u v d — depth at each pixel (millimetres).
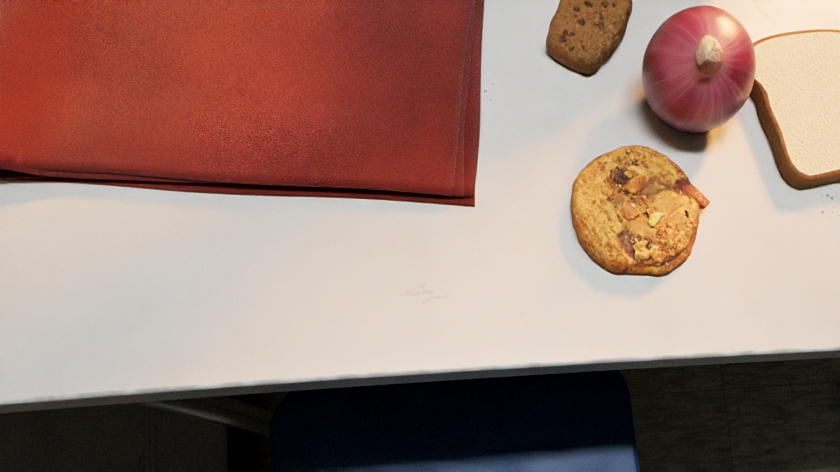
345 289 311
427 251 321
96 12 299
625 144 351
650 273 339
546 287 330
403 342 313
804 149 357
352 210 317
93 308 287
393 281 316
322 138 312
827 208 369
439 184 321
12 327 279
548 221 336
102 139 291
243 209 307
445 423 587
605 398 619
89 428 570
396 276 317
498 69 344
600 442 611
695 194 342
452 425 588
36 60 284
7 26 276
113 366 285
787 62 365
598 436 612
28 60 282
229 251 303
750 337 348
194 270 299
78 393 281
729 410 1127
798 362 1167
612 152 337
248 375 297
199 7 312
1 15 275
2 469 456
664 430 1100
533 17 353
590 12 344
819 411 1160
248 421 718
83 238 291
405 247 320
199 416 613
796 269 359
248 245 305
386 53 326
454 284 321
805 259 361
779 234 361
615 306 336
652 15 368
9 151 276
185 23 309
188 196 303
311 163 309
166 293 295
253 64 313
